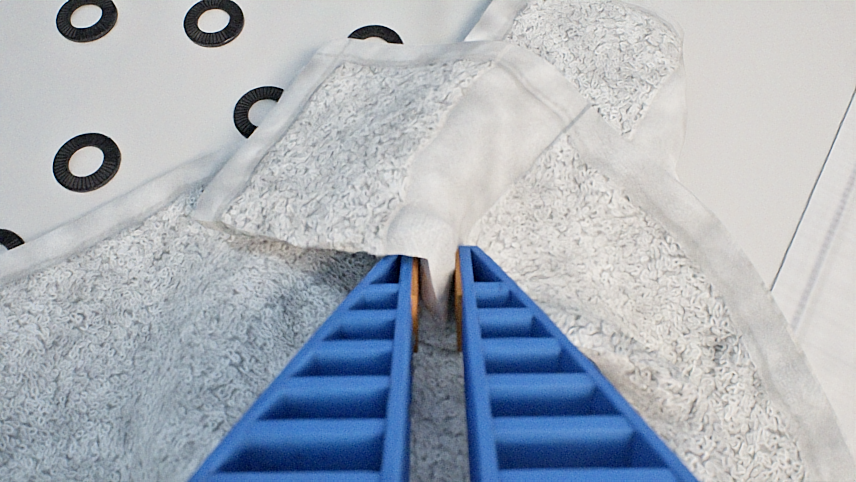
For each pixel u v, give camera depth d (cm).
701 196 19.2
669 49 19.4
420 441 12.4
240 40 21.4
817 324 17.6
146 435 14.8
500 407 10.1
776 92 20.5
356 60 18.5
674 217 15.5
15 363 16.2
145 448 14.5
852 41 21.2
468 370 10.6
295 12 21.9
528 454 9.1
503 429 8.9
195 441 12.9
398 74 17.4
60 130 20.2
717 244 15.3
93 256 18.1
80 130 20.2
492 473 8.2
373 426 9.0
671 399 13.5
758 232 18.7
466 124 14.9
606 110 18.8
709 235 15.3
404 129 15.0
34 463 15.2
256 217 15.7
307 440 9.0
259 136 17.6
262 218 15.6
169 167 19.7
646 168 15.5
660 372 13.3
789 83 20.6
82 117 20.4
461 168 14.4
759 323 15.1
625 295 16.1
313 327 15.8
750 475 15.1
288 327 15.5
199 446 12.7
